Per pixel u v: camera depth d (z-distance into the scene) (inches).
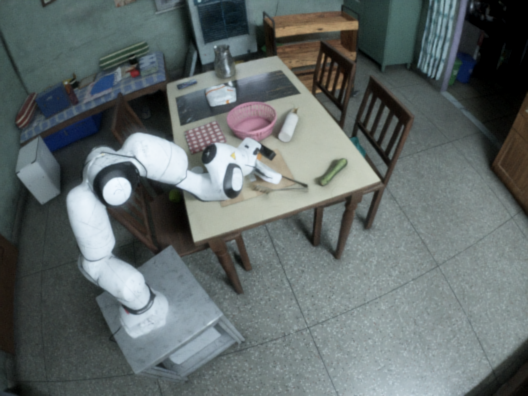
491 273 61.16
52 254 73.92
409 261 66.86
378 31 108.97
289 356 56.00
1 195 73.05
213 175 36.20
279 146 51.27
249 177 47.18
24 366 50.45
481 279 60.75
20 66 88.15
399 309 59.85
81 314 62.35
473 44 107.45
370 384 50.17
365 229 73.59
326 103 106.94
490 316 54.24
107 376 52.54
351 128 97.44
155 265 46.32
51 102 87.49
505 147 71.99
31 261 72.34
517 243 64.88
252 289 66.17
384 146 91.37
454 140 91.90
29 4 70.19
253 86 63.95
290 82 64.03
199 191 38.22
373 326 58.26
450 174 82.53
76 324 60.49
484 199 75.59
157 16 103.16
